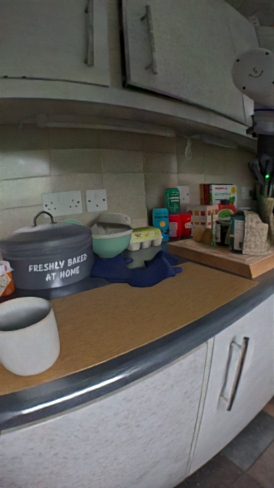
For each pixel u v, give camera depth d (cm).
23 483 20.5
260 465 58.6
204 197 110.9
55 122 62.3
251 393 60.1
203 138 97.4
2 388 20.6
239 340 44.1
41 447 21.8
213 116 69.5
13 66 35.2
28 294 48.4
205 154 113.7
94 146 80.9
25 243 48.7
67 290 50.4
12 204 68.5
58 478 23.9
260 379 61.5
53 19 36.2
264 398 73.6
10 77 35.7
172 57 52.3
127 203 92.7
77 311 40.3
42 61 38.2
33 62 37.2
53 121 62.0
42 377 23.3
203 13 58.2
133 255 77.3
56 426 22.7
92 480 28.1
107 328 34.5
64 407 20.9
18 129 64.8
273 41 80.8
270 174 52.5
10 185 67.1
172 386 33.8
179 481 50.2
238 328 42.5
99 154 82.6
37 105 53.0
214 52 63.8
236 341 43.3
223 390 45.9
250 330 46.4
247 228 54.6
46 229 54.2
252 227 54.3
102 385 23.5
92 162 81.6
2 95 36.0
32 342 21.6
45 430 21.9
